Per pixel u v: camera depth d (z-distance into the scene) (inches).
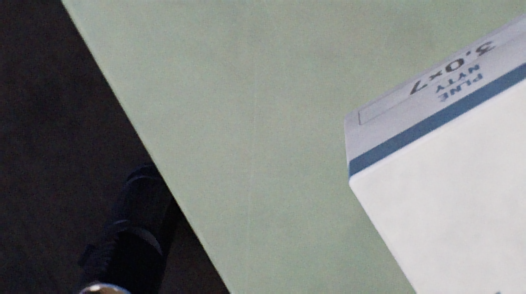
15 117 19.05
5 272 20.02
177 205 18.52
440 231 9.03
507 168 8.83
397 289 11.16
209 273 19.87
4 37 18.60
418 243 9.07
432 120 9.03
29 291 20.12
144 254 16.13
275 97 10.56
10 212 19.63
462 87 9.32
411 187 8.91
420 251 9.09
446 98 9.31
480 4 10.20
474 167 8.84
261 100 10.57
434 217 8.99
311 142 10.69
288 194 10.87
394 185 8.91
